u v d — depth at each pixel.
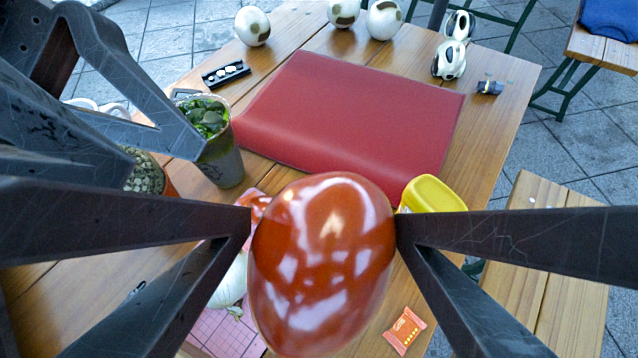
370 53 0.659
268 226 0.085
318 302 0.072
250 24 0.622
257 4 2.301
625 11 1.175
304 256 0.075
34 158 0.051
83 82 1.858
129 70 0.107
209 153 0.375
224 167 0.417
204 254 0.075
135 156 0.349
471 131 0.525
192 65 1.921
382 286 0.080
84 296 0.392
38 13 0.102
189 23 2.189
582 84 1.338
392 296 0.380
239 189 0.476
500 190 1.322
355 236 0.076
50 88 0.117
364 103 0.565
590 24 1.164
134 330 0.053
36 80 0.109
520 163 1.399
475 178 0.471
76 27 0.103
